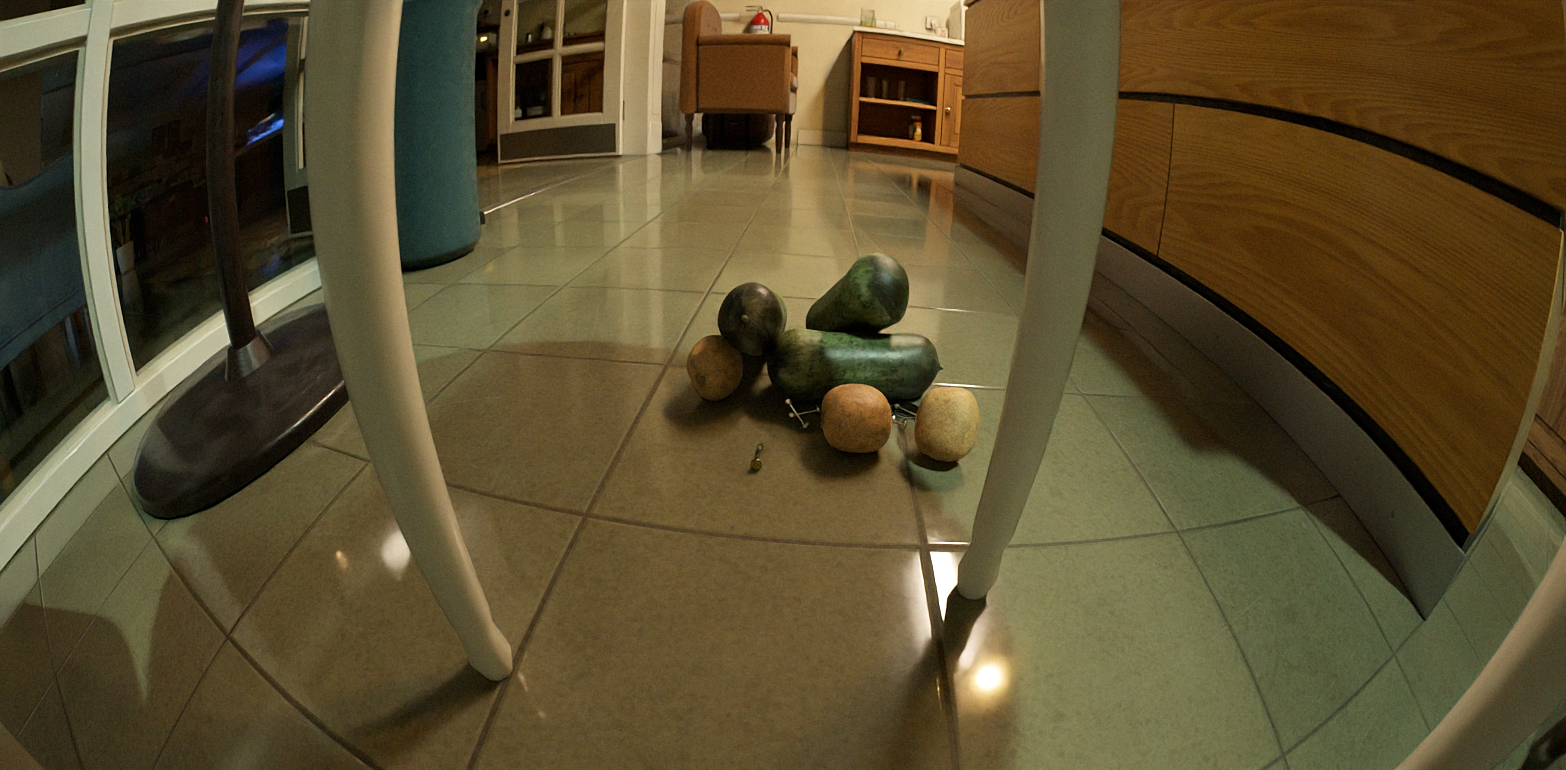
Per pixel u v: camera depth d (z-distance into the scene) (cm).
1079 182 16.2
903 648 22.5
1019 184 136.2
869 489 33.7
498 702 17.6
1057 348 18.8
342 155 9.5
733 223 103.4
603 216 109.1
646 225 100.6
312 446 30.9
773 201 128.5
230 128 25.3
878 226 107.8
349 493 27.4
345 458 30.6
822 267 78.1
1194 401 44.7
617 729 17.8
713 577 26.5
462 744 15.0
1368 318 24.0
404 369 13.1
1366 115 19.1
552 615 22.9
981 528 23.5
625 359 48.8
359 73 8.9
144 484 15.2
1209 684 16.3
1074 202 16.5
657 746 17.3
